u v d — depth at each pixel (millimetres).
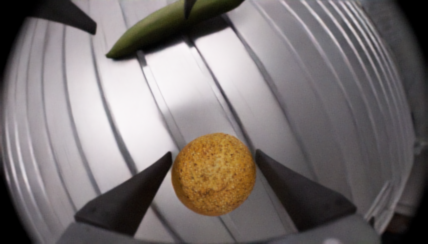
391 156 181
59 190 116
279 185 80
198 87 149
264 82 157
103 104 138
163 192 134
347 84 175
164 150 139
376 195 164
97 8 147
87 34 142
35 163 114
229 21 167
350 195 164
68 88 132
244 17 166
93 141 131
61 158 122
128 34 121
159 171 98
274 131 152
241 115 150
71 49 137
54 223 106
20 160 106
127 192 62
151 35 129
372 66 195
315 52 173
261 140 150
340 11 204
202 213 112
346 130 165
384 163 173
